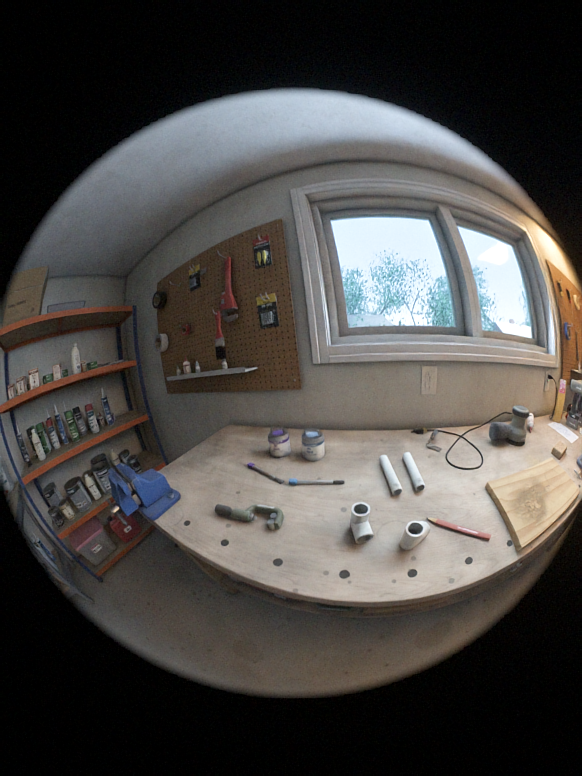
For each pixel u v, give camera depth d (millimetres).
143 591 378
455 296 563
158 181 272
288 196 543
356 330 778
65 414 529
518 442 305
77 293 598
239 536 301
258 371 807
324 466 532
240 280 719
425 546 202
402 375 642
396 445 573
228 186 528
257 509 364
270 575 211
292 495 425
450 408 597
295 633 341
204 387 941
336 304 790
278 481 477
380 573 184
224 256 707
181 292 841
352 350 672
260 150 288
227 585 570
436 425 635
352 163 367
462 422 587
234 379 860
